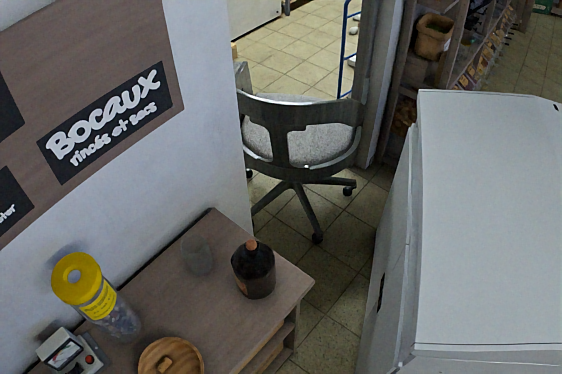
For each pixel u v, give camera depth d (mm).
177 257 1067
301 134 1860
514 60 3496
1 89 475
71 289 668
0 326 695
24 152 564
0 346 713
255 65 3334
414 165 1356
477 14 2599
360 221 2184
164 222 1058
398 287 1120
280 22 3930
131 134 757
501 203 950
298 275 1021
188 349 862
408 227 1203
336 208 2254
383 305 1320
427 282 856
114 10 578
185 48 810
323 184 2208
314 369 1623
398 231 1354
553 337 650
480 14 2582
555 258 782
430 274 869
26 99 523
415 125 1506
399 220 1380
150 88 737
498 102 1240
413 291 1025
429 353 754
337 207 2258
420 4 1642
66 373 775
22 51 476
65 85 576
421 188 1076
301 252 2061
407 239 1172
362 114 1659
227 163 1170
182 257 1066
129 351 872
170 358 842
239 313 950
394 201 1614
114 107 687
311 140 1836
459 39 1575
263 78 3188
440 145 1160
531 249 825
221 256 1067
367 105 2102
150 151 883
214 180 1158
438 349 733
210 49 873
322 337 1731
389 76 1975
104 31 585
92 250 870
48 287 791
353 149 1827
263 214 2241
